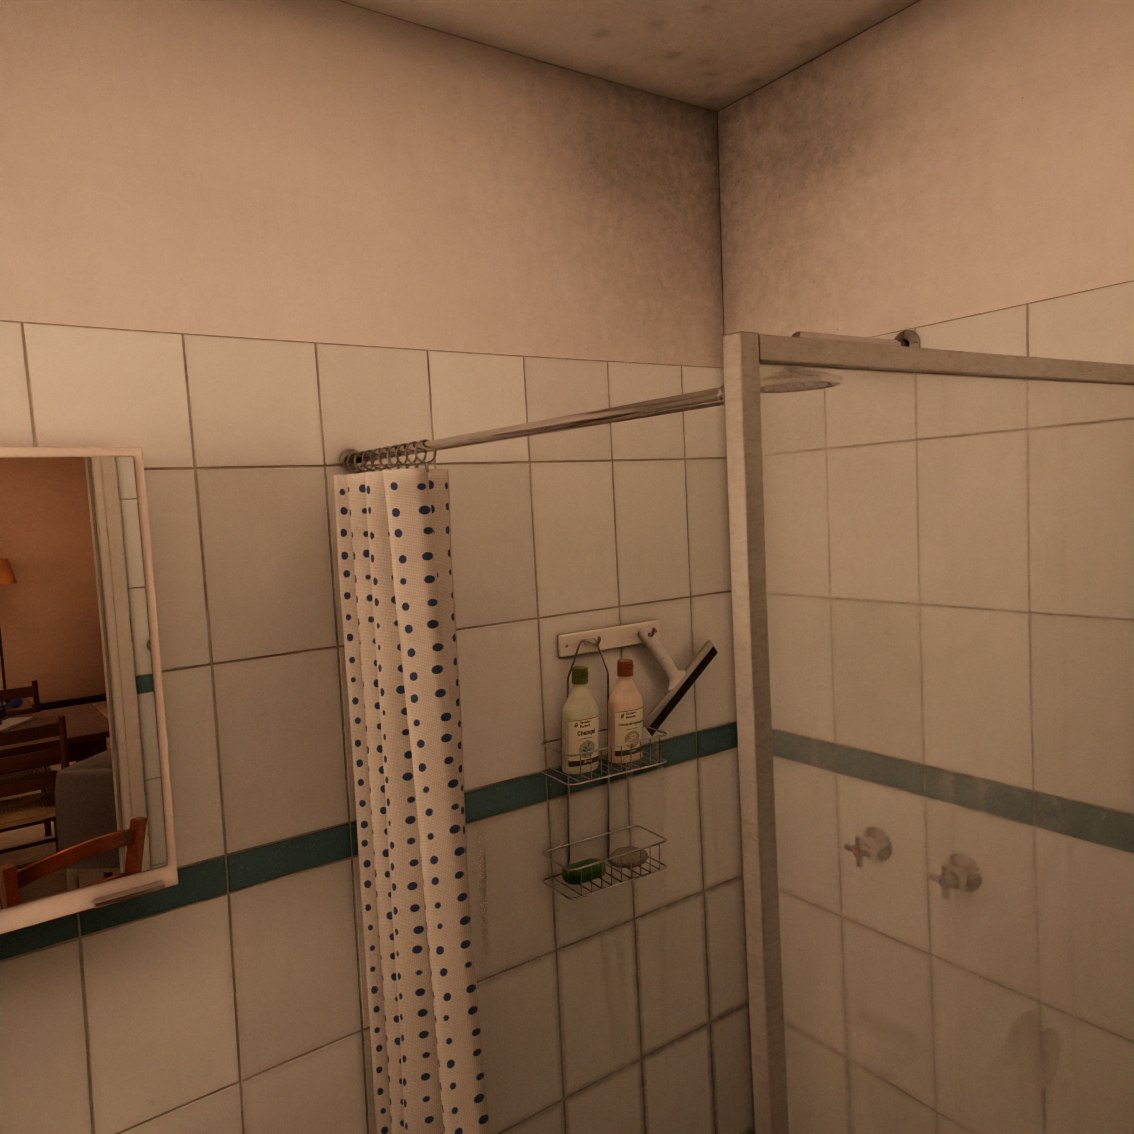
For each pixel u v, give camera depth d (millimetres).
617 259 1824
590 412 952
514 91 1673
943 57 1548
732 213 1955
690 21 1593
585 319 1783
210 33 1367
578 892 1818
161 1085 1376
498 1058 1721
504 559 1691
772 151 1854
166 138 1336
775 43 1688
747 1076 2121
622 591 1859
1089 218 1382
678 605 1952
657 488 1906
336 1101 1537
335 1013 1530
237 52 1390
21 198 1236
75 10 1268
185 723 1374
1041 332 1450
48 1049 1289
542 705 1755
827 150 1747
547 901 1775
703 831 2016
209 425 1380
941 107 1557
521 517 1710
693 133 1931
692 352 1951
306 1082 1505
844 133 1714
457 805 1313
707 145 1956
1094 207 1376
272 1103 1474
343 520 1418
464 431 1634
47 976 1284
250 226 1407
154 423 1336
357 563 1377
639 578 1885
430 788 1292
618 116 1814
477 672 1666
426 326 1584
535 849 1754
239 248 1398
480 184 1638
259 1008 1455
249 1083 1451
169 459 1349
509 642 1704
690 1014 2009
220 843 1410
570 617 1785
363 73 1505
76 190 1272
